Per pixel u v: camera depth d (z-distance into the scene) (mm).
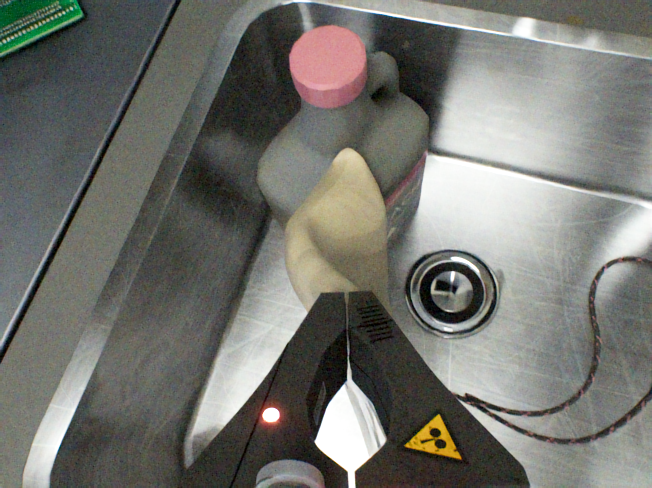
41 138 390
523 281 486
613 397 445
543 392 452
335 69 283
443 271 497
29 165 383
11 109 402
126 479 378
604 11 373
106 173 374
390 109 361
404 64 435
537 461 435
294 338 167
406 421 137
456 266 497
